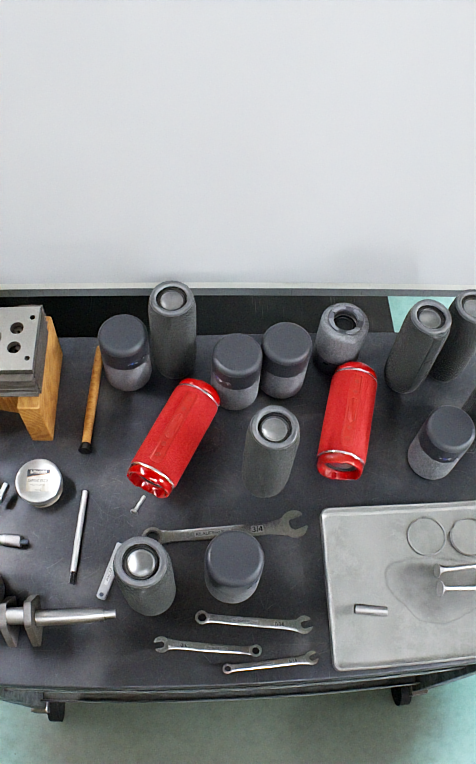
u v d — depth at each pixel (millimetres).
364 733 1596
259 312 2015
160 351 1087
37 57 813
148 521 1021
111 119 910
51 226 1084
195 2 765
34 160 962
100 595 944
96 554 987
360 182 1037
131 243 1132
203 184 1027
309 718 1613
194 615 948
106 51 815
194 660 912
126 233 1110
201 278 1221
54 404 1096
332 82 876
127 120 914
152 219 1086
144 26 789
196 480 1064
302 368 1079
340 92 890
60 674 884
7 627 833
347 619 955
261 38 814
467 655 929
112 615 877
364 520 1041
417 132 953
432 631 949
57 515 1015
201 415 1052
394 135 958
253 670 909
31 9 752
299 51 832
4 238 1100
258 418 918
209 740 1567
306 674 910
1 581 925
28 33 781
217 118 921
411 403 1164
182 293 1032
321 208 1083
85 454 1074
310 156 988
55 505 1023
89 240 1119
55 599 944
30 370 942
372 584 986
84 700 1436
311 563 1002
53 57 815
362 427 1052
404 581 990
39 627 877
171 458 1004
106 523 1014
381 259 1198
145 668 900
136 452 1083
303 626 949
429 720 1618
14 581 952
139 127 926
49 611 868
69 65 828
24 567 966
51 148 945
